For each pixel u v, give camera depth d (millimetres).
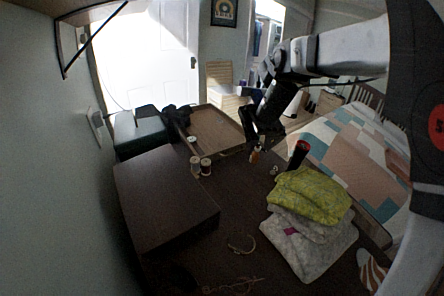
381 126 1572
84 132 258
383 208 751
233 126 573
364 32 67
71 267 71
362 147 1033
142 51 1097
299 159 330
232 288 186
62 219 97
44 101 104
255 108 359
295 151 330
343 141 1077
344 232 234
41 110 97
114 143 344
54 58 119
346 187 1088
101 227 190
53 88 128
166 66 1309
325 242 197
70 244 90
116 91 1182
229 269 225
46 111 110
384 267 152
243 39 1717
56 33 101
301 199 265
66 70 161
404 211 556
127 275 177
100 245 155
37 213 60
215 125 575
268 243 264
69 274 61
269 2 2094
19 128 55
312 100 3007
